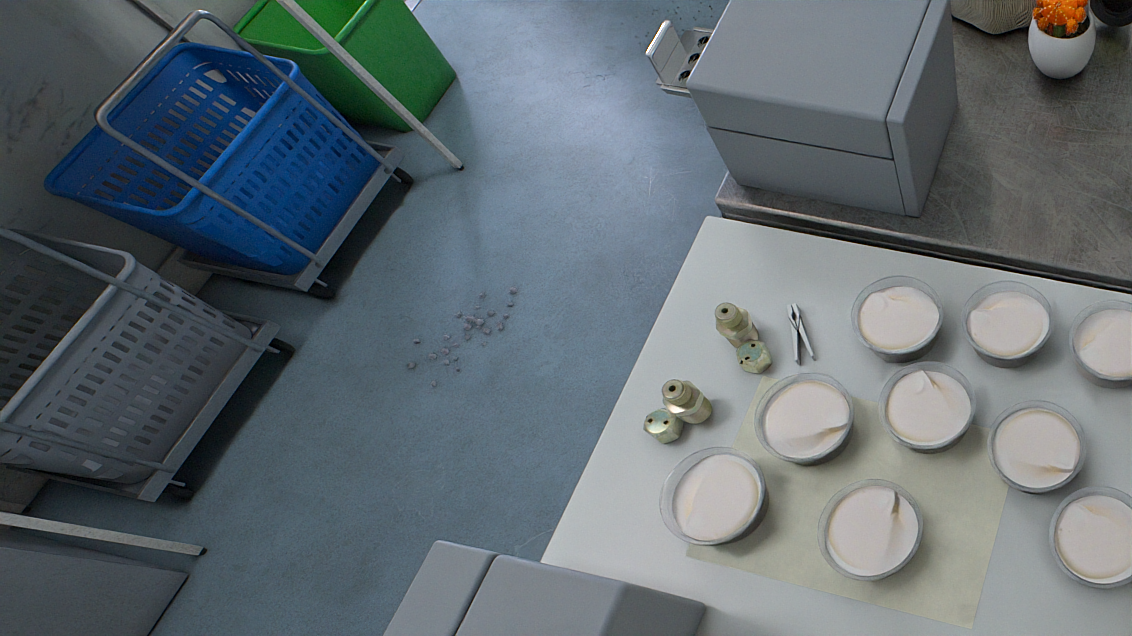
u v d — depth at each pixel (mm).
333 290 1966
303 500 1728
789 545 583
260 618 1617
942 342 661
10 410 1370
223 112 1864
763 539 585
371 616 1623
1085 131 767
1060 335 666
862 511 568
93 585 1484
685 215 2085
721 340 659
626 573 572
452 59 2320
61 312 1641
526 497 1740
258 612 1622
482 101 2250
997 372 649
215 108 1847
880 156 642
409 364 1869
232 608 1625
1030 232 713
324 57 1902
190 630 1605
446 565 443
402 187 2111
